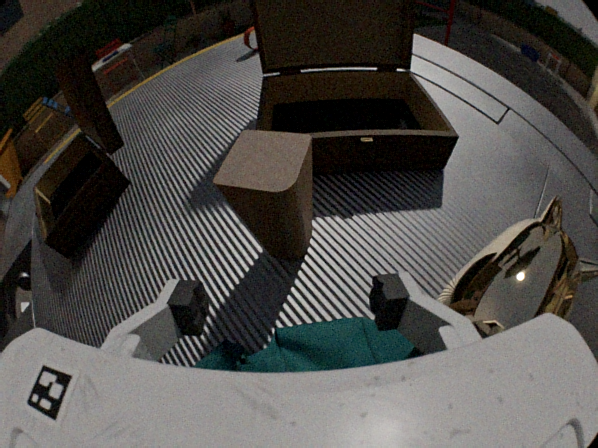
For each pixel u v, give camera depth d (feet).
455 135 0.828
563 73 8.571
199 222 1.001
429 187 0.968
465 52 8.127
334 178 1.038
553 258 0.351
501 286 0.385
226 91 1.542
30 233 1.166
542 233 0.411
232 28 10.248
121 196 1.154
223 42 2.242
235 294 0.833
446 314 0.225
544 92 6.602
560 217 0.385
